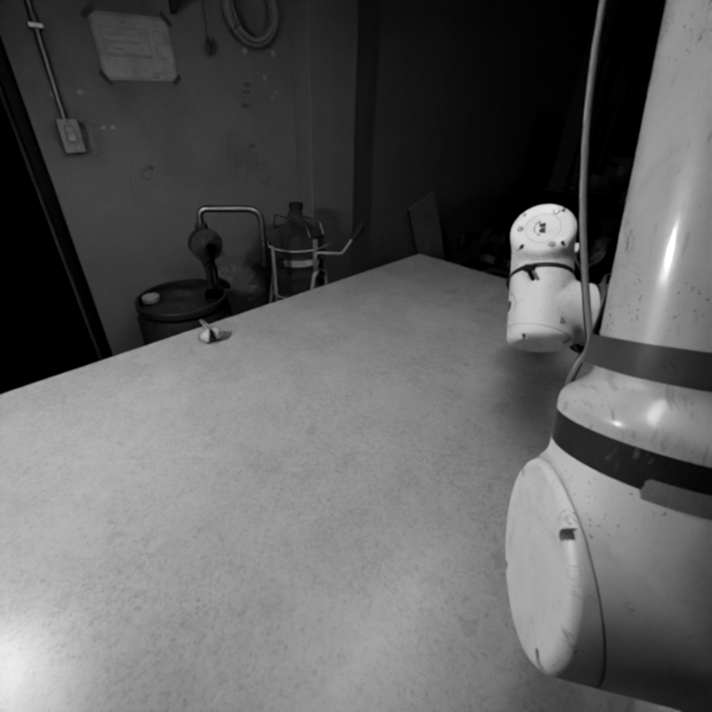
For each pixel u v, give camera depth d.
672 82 0.246
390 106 2.261
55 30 1.251
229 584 0.505
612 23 3.229
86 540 0.556
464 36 2.421
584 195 0.304
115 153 1.486
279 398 0.834
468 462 0.683
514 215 2.218
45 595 0.493
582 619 0.242
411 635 0.457
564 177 3.871
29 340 2.509
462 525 0.579
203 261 1.516
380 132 2.289
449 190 2.949
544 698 0.408
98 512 0.595
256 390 0.858
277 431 0.748
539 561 0.298
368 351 0.999
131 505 0.606
